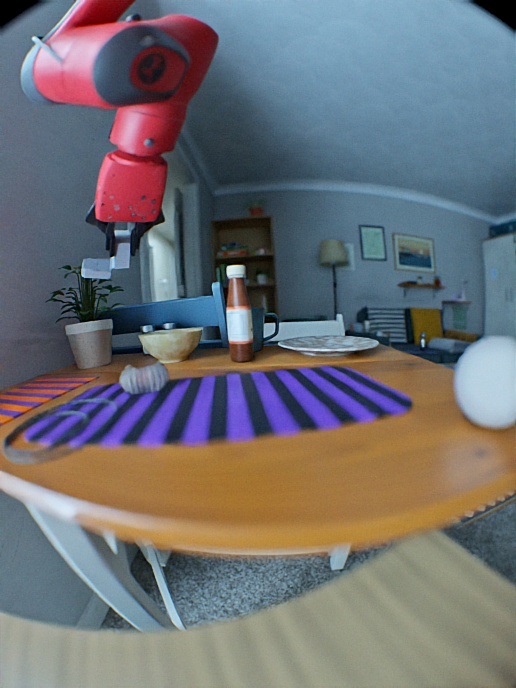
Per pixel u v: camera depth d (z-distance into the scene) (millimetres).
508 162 845
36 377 384
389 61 463
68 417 192
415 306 2434
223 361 430
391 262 2345
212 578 580
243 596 514
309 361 389
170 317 568
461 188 1626
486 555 408
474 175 1295
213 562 647
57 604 251
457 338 2006
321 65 618
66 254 484
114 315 561
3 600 127
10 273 316
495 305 2074
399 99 754
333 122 1154
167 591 385
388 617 71
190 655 59
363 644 58
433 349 1904
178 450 150
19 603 158
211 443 158
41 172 317
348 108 972
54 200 394
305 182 2158
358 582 101
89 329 422
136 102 115
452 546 102
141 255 893
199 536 86
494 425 115
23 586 196
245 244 2385
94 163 500
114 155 195
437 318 2109
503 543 409
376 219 2242
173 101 150
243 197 2282
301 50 520
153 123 164
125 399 245
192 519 91
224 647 66
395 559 110
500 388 103
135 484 113
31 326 393
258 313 487
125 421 189
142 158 217
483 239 2122
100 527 92
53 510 94
